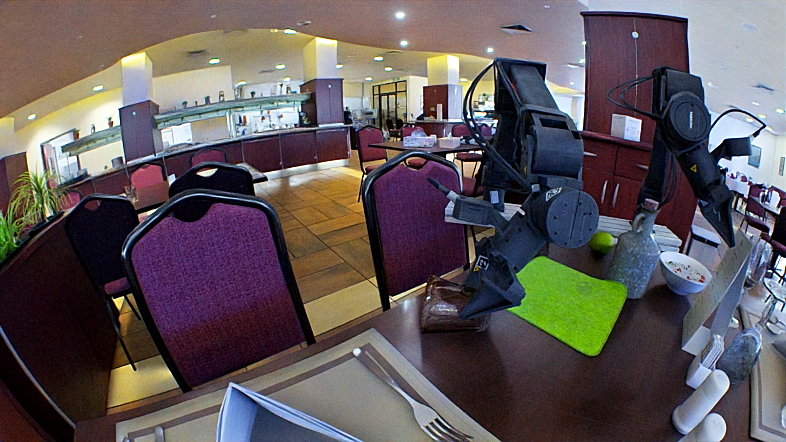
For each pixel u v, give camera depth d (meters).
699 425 0.117
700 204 0.272
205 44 3.450
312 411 0.271
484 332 0.394
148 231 0.442
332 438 0.241
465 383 0.312
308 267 2.020
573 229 0.253
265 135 4.379
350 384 0.311
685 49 0.831
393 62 7.671
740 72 1.634
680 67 0.918
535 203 0.298
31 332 0.334
